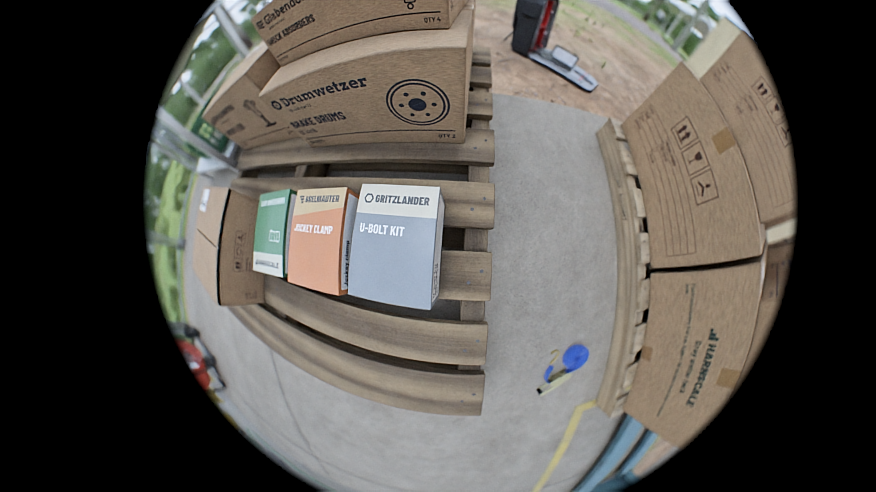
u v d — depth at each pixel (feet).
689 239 0.805
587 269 1.583
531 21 1.904
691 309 0.600
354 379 0.787
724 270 0.394
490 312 1.454
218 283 0.532
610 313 1.432
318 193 0.900
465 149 1.347
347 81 0.725
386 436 0.838
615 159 1.742
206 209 0.519
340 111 0.943
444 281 1.074
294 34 0.471
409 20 0.601
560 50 2.393
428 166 1.757
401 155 1.316
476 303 1.105
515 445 0.862
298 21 0.402
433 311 1.437
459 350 0.939
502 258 1.602
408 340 0.942
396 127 1.162
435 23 0.628
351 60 0.605
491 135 1.396
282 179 1.222
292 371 0.966
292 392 0.811
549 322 1.426
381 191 0.919
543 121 2.090
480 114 1.463
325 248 0.810
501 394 1.173
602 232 1.701
